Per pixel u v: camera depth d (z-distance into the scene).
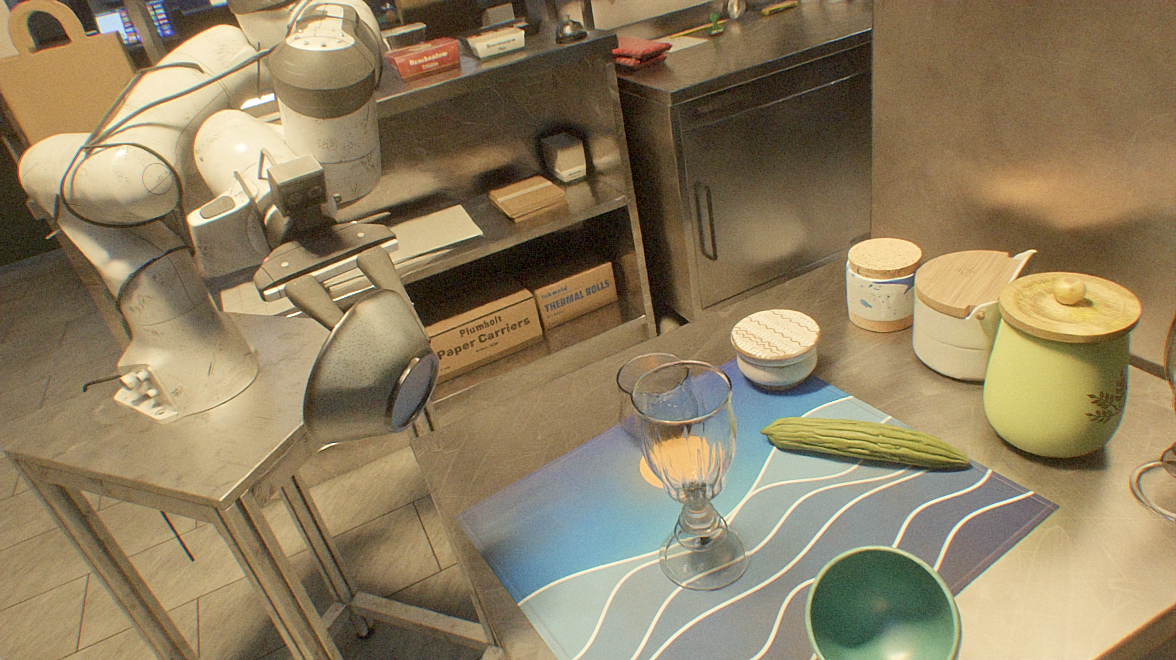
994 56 0.839
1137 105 0.722
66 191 0.931
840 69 2.269
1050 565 0.626
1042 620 0.587
